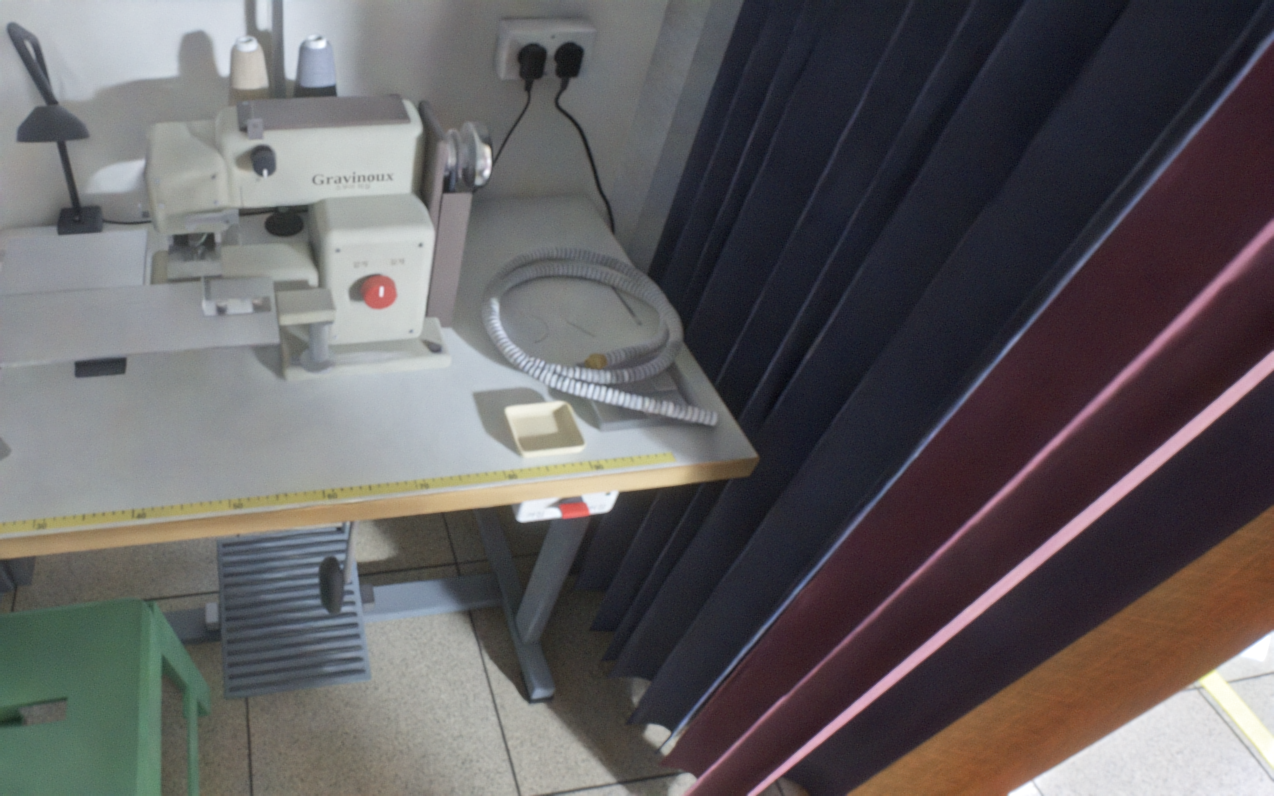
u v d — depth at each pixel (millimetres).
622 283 1100
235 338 809
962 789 1141
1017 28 600
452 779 1323
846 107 846
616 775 1335
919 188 699
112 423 910
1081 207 630
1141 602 819
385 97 909
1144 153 540
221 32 1041
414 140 879
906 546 838
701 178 1110
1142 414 579
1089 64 547
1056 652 804
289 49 1071
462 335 1037
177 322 824
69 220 1152
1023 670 887
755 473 1001
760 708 1122
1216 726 1420
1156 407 573
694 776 1319
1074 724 972
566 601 1569
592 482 881
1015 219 644
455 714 1402
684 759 1299
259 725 1379
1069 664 911
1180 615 818
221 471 865
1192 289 577
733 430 928
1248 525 722
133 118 1105
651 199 1213
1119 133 588
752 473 1000
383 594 1523
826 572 893
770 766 1086
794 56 846
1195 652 834
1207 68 545
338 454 887
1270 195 525
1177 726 1419
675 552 1193
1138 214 558
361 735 1371
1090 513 608
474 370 990
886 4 772
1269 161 517
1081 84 559
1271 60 480
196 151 864
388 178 907
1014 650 918
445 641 1501
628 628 1367
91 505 827
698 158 1089
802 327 869
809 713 971
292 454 885
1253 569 756
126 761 924
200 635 1451
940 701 1027
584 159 1266
